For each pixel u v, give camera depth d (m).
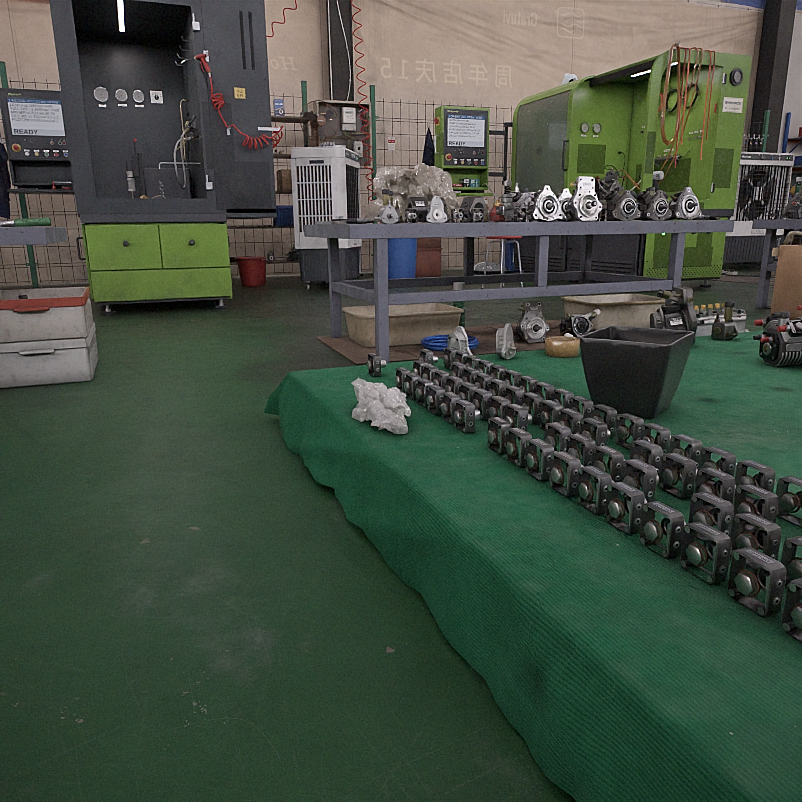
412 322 3.078
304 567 1.115
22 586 1.066
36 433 1.859
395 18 7.280
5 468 1.591
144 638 0.927
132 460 1.635
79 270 6.786
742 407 1.481
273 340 3.320
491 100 7.887
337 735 0.747
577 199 2.970
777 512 0.931
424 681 0.834
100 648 0.907
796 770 0.505
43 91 5.607
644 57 8.461
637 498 0.870
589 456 1.084
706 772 0.514
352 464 1.309
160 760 0.715
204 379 2.492
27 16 6.125
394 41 7.334
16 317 2.346
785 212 4.090
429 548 0.979
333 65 6.826
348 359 2.831
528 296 2.891
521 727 0.734
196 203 4.329
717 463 1.053
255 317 4.159
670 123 5.726
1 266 6.536
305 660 0.877
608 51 8.257
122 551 1.177
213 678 0.844
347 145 7.049
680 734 0.544
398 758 0.714
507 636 0.775
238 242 7.273
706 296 5.034
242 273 6.273
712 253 5.568
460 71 7.671
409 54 7.425
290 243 7.473
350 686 0.826
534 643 0.713
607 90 6.004
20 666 0.871
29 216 6.517
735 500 0.907
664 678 0.607
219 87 4.214
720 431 1.315
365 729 0.756
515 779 0.686
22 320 2.356
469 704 0.793
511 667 0.761
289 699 0.805
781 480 0.920
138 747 0.733
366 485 1.232
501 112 7.970
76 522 1.295
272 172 4.450
